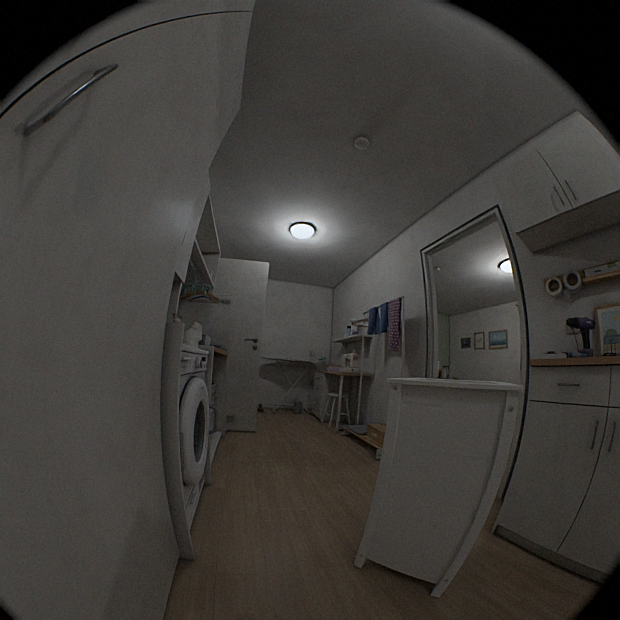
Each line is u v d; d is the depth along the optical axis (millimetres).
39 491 94
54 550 71
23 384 104
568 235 378
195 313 2195
